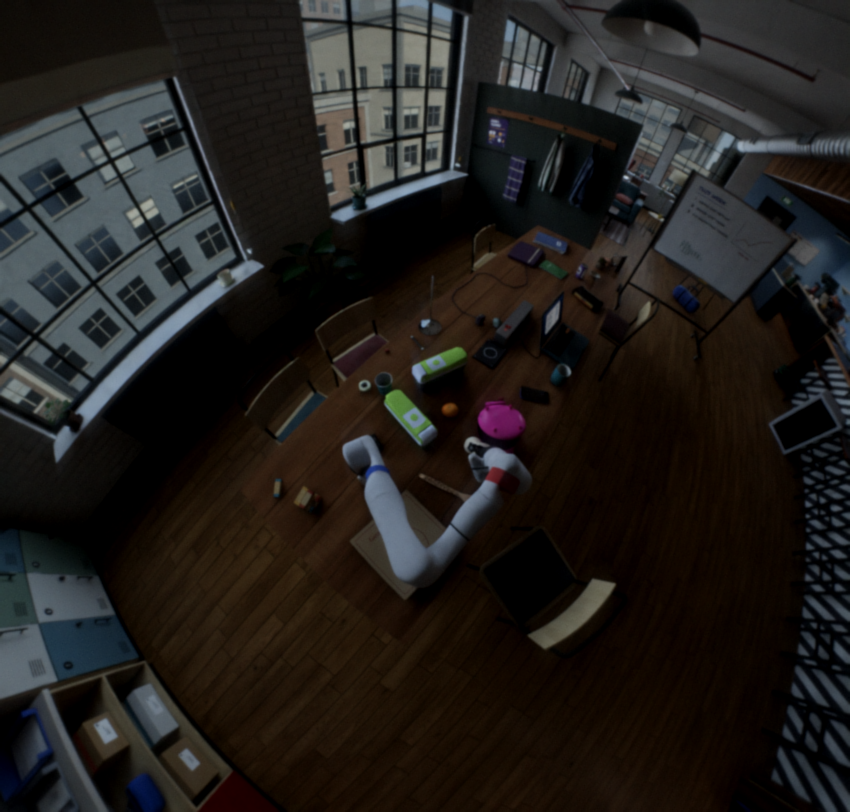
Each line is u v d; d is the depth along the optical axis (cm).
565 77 289.5
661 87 299.9
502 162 272.6
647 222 498.1
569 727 108.4
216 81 72.4
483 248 330.4
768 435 223.9
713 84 153.1
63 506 111.1
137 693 77.8
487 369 142.1
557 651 78.7
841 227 204.8
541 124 208.0
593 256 213.7
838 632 80.7
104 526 143.1
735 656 115.8
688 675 115.9
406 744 104.8
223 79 74.0
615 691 118.4
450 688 125.4
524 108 202.5
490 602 152.8
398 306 266.4
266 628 134.0
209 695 103.1
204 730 89.2
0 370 59.4
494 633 143.3
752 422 231.2
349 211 216.3
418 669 131.0
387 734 107.7
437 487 113.0
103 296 100.9
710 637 128.0
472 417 128.8
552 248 209.3
